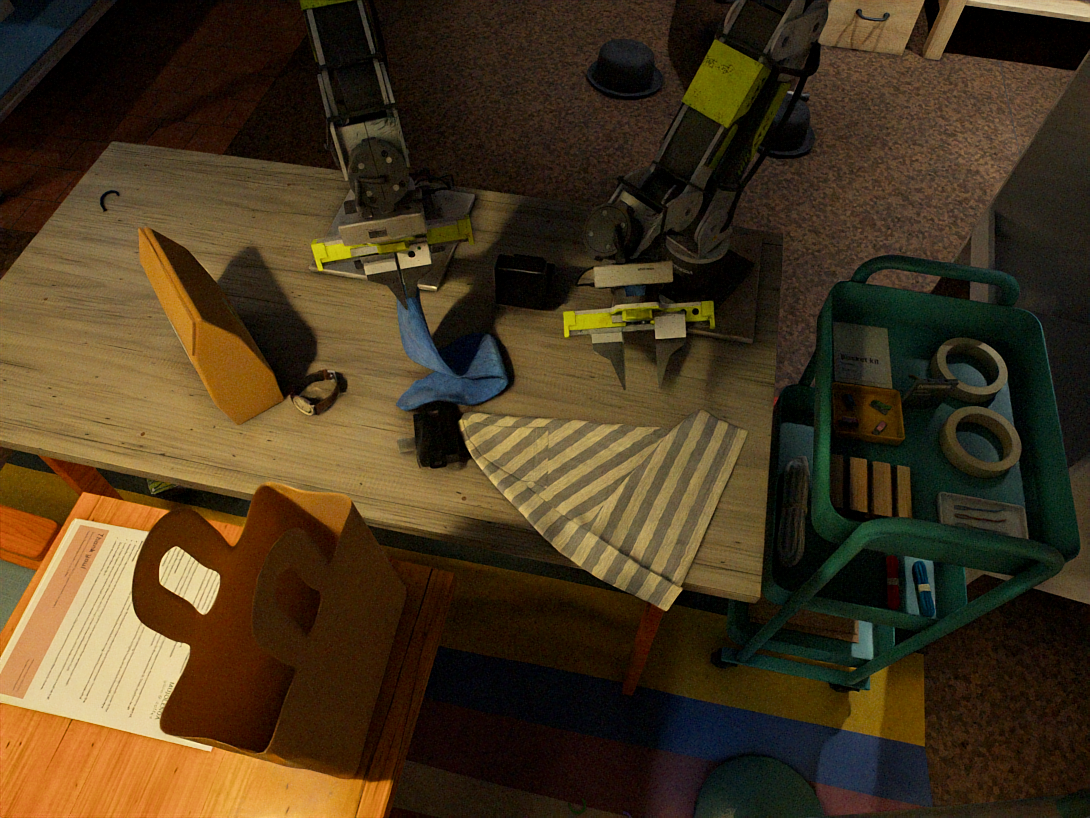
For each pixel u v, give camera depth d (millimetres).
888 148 2369
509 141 2396
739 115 797
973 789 1375
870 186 2272
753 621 1433
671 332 865
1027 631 1535
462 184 2287
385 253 817
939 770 1394
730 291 1054
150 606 481
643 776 1397
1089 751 1406
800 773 1396
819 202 2234
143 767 728
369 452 944
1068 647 1515
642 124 2438
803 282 2061
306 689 560
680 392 989
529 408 978
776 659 1437
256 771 727
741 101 784
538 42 2700
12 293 1096
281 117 2478
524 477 918
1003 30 2743
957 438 1007
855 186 2272
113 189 1217
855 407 1030
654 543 871
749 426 960
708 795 1358
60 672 776
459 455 912
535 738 1435
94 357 1029
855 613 1129
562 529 874
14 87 2237
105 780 722
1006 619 1549
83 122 2482
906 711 1453
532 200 1190
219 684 588
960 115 2462
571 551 859
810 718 1449
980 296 1753
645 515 889
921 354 1083
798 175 2299
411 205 757
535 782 1393
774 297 1077
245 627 618
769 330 1044
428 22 2780
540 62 2631
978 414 1000
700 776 1396
